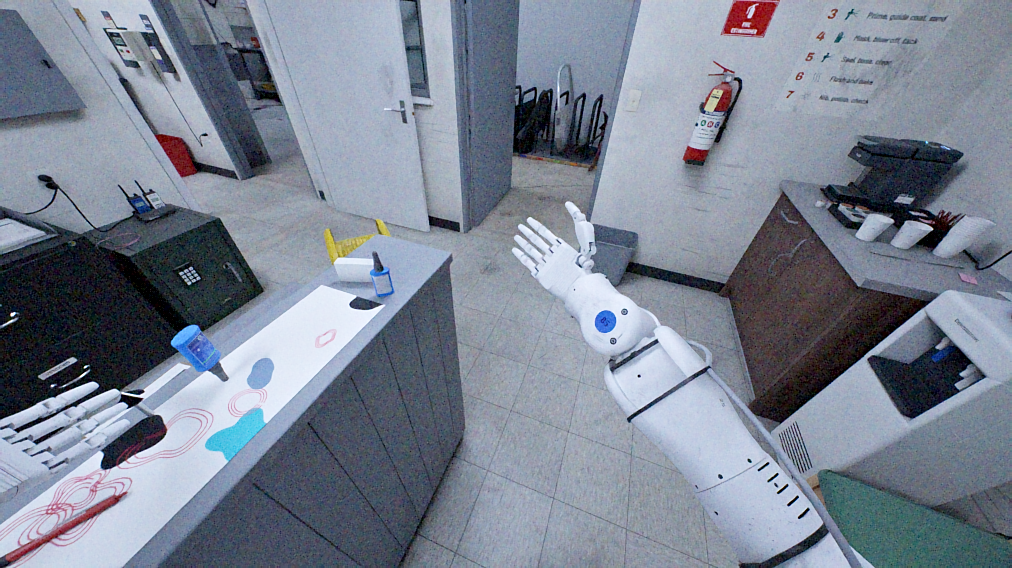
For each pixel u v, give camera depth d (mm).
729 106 1784
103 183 1706
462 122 2384
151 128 3638
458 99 2269
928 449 997
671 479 1421
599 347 380
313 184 3283
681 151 1991
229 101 3529
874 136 1531
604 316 386
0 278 1209
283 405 489
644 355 357
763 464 281
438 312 876
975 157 1383
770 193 1963
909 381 1069
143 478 406
